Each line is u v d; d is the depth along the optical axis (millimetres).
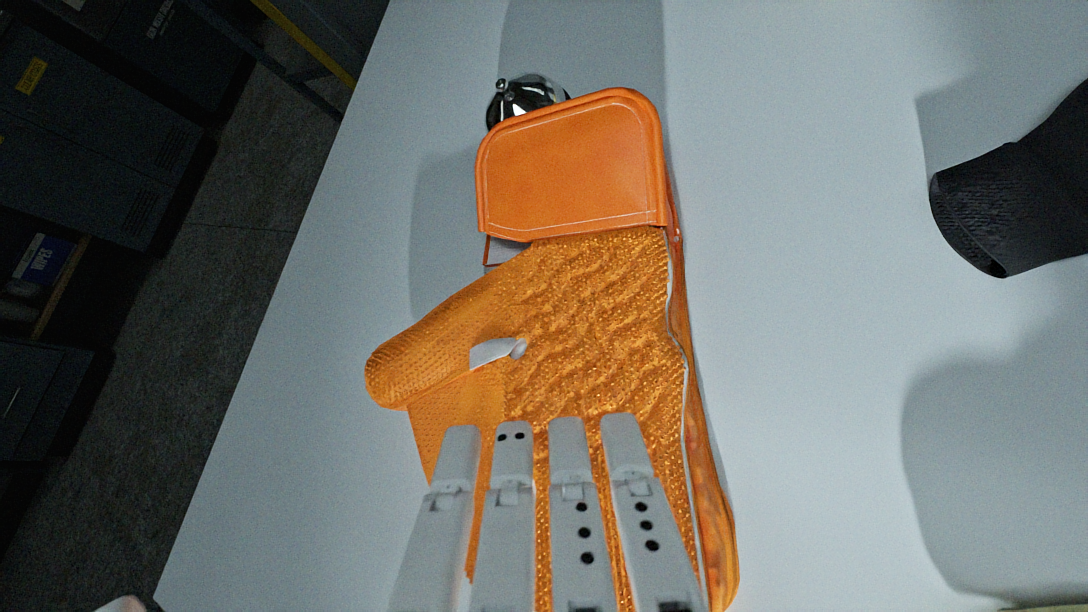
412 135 504
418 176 475
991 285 225
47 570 2008
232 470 467
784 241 279
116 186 2250
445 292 403
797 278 268
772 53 324
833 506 227
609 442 154
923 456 217
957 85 260
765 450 248
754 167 303
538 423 273
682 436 242
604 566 109
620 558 230
